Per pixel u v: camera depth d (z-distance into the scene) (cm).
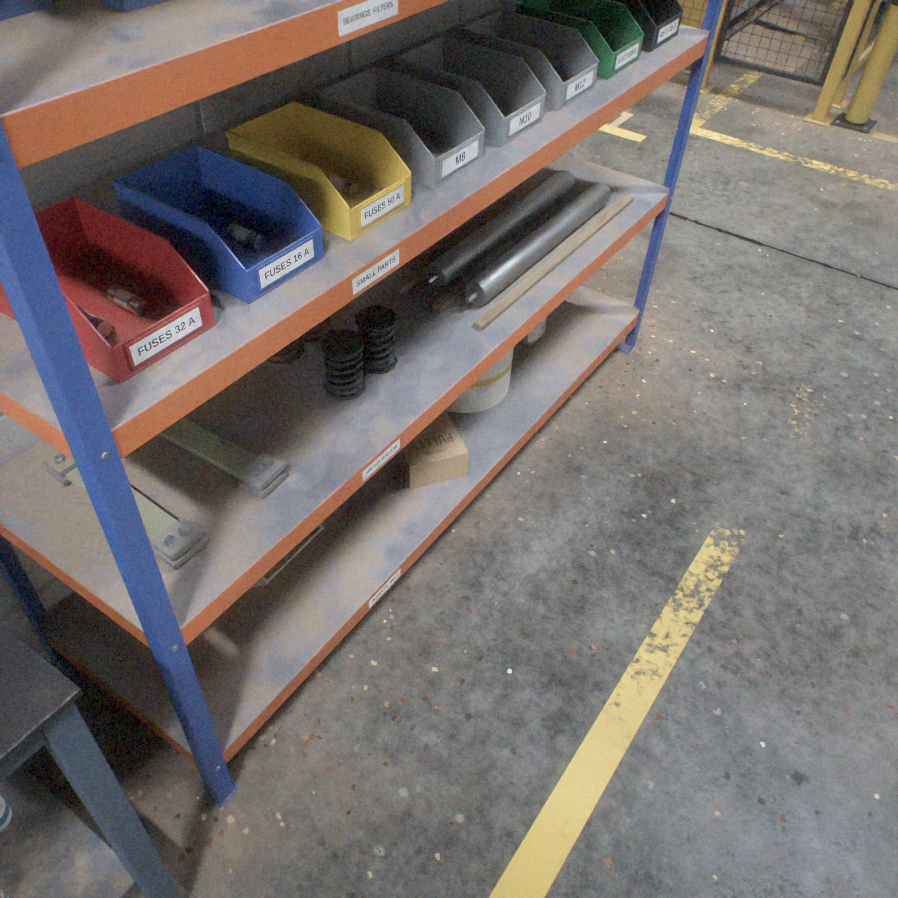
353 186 129.6
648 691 174.9
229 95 148.3
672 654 181.8
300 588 172.4
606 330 243.6
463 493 193.8
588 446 228.8
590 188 210.6
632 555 201.4
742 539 206.6
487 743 165.2
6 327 103.2
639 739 167.2
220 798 153.1
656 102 409.2
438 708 170.2
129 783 156.9
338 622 166.8
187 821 152.3
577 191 221.2
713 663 180.6
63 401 83.8
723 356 261.3
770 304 283.7
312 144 135.6
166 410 96.3
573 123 155.6
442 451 192.4
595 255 197.8
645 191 222.7
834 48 378.4
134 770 158.7
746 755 165.8
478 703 171.4
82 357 82.6
